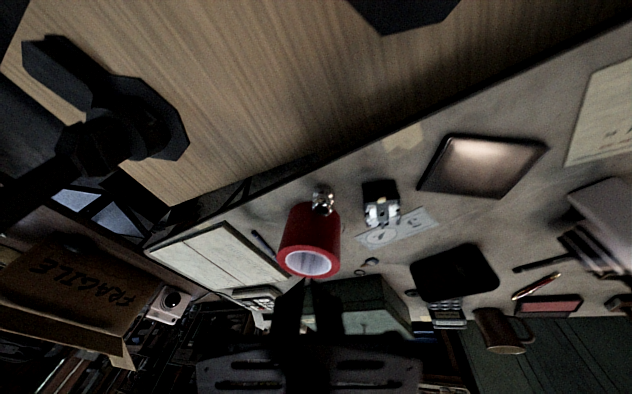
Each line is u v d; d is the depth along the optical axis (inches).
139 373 154.41
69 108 18.93
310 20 12.08
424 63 12.70
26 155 59.71
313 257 15.17
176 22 13.13
